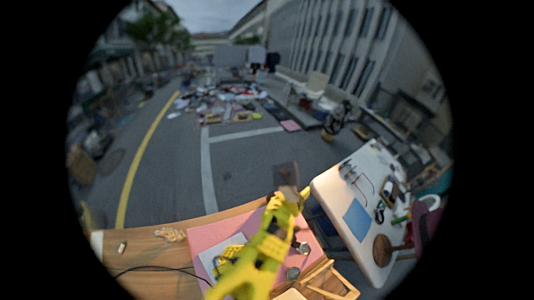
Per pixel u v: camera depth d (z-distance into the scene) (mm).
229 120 1961
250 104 2351
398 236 197
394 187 361
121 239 134
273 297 137
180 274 145
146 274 102
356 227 276
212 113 2114
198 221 272
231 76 4297
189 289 121
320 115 2087
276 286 161
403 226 222
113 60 1323
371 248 203
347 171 482
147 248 160
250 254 100
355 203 351
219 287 56
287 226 156
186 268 164
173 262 163
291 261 214
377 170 508
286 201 200
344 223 294
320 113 2072
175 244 203
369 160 571
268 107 2547
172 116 1951
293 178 163
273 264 93
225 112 2174
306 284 148
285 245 115
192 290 121
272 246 111
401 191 370
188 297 102
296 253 231
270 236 124
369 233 249
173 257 173
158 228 217
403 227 218
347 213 322
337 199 369
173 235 181
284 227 160
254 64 3561
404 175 492
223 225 276
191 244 215
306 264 205
